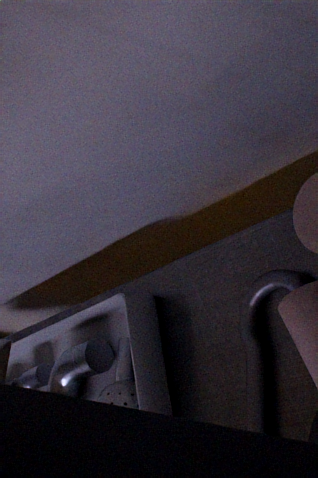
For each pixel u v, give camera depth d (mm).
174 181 646
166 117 515
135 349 688
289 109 531
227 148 588
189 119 524
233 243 646
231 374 635
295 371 576
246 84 483
